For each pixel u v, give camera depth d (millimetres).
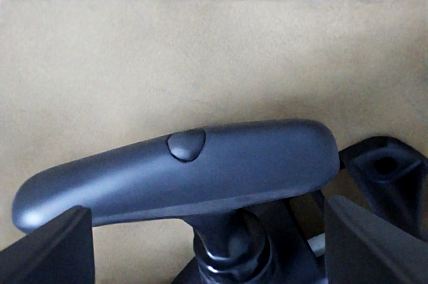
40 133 219
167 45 209
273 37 212
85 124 219
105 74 211
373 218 95
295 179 179
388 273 77
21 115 215
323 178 180
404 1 212
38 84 210
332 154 179
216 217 192
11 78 208
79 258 102
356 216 97
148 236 245
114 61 210
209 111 223
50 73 209
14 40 202
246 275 213
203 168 179
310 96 225
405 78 226
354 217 96
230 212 194
